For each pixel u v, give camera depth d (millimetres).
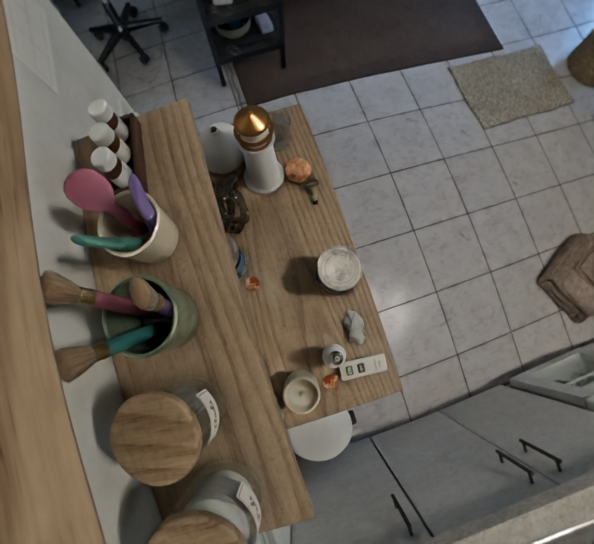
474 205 1643
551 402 1054
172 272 355
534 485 704
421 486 880
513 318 1557
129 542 259
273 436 329
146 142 378
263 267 745
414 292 1582
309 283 739
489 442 979
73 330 292
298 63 1769
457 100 1735
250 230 758
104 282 354
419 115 1721
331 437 1126
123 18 1710
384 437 1330
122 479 284
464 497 760
